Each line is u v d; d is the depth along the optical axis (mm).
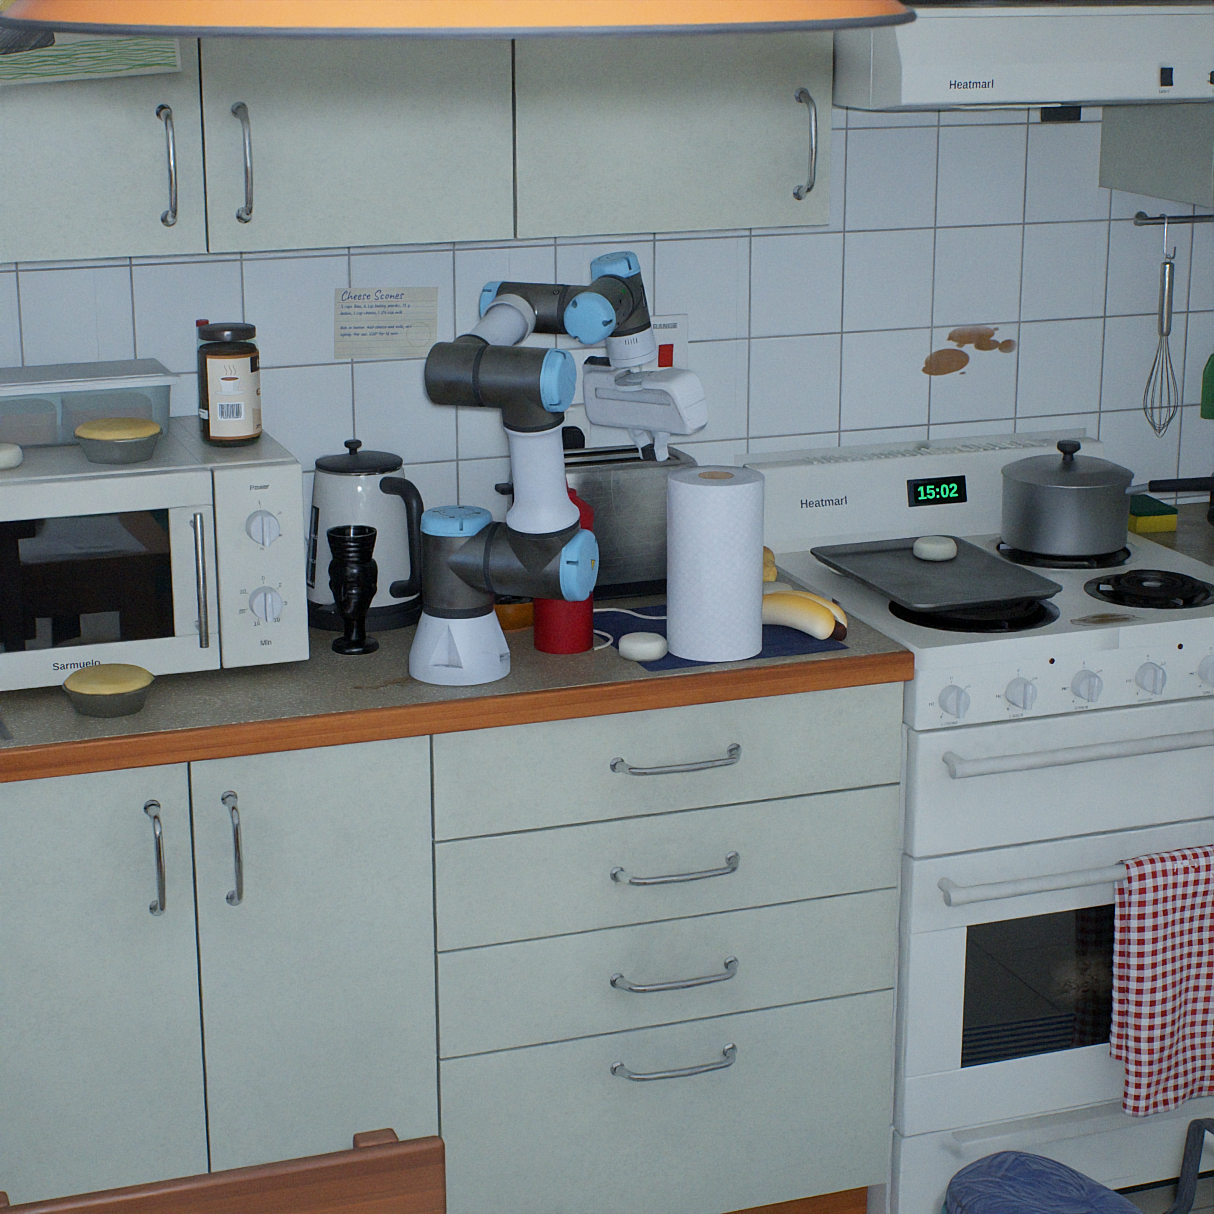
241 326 3124
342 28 763
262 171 3036
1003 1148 3416
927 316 3765
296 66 3017
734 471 3173
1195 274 3908
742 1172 3343
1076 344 3867
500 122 3123
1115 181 3764
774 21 800
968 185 3732
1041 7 3166
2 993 2917
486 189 3140
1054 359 3860
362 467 3262
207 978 3002
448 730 2999
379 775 3011
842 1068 3355
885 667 3187
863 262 3705
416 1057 3127
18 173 2937
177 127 2987
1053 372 3865
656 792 3147
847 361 3738
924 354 3780
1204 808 3419
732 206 3260
